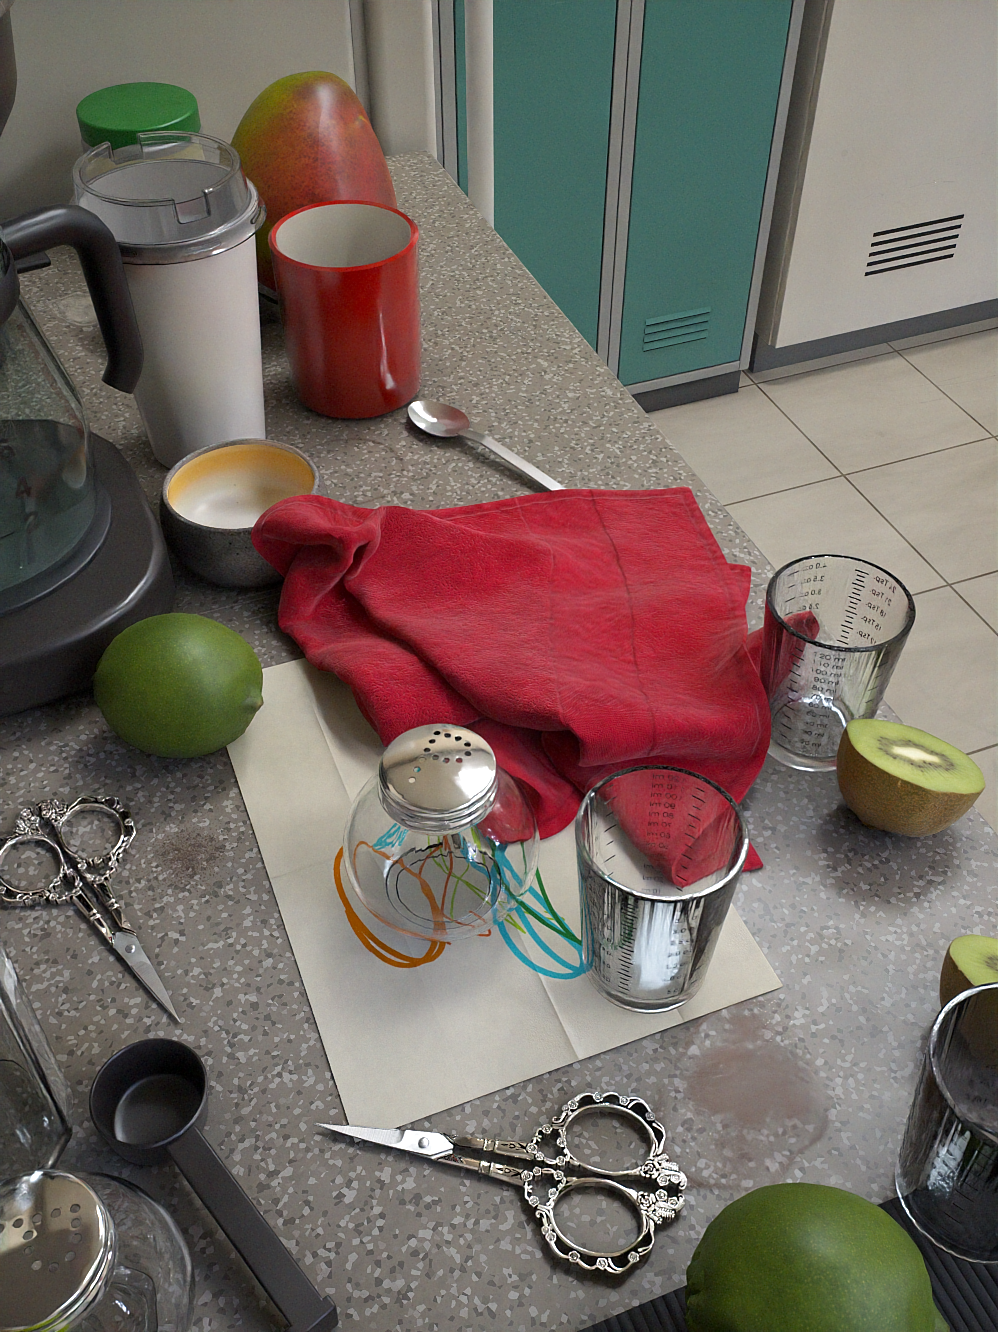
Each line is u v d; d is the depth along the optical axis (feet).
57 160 3.125
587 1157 1.487
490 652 1.917
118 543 2.042
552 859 1.778
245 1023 1.607
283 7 3.086
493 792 1.575
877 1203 1.451
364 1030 1.597
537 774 1.843
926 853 1.789
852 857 1.784
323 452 2.447
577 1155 1.489
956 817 1.737
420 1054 1.574
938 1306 1.365
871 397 7.859
